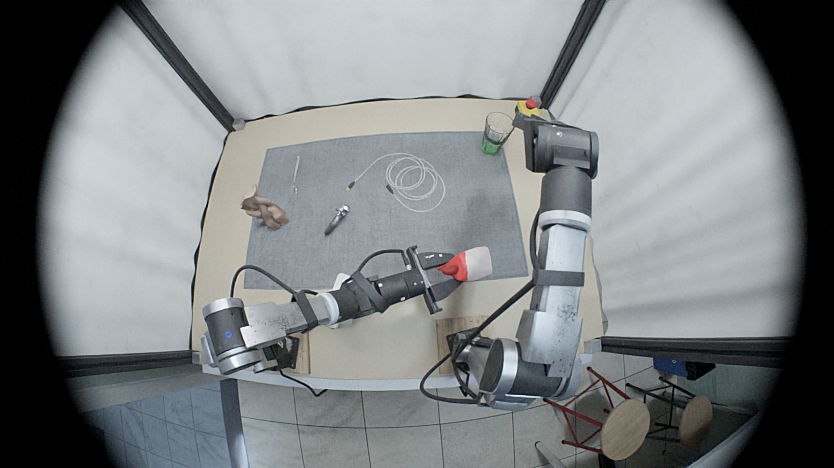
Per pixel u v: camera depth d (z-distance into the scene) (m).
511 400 0.261
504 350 0.229
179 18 0.401
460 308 0.672
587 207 0.226
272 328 0.301
